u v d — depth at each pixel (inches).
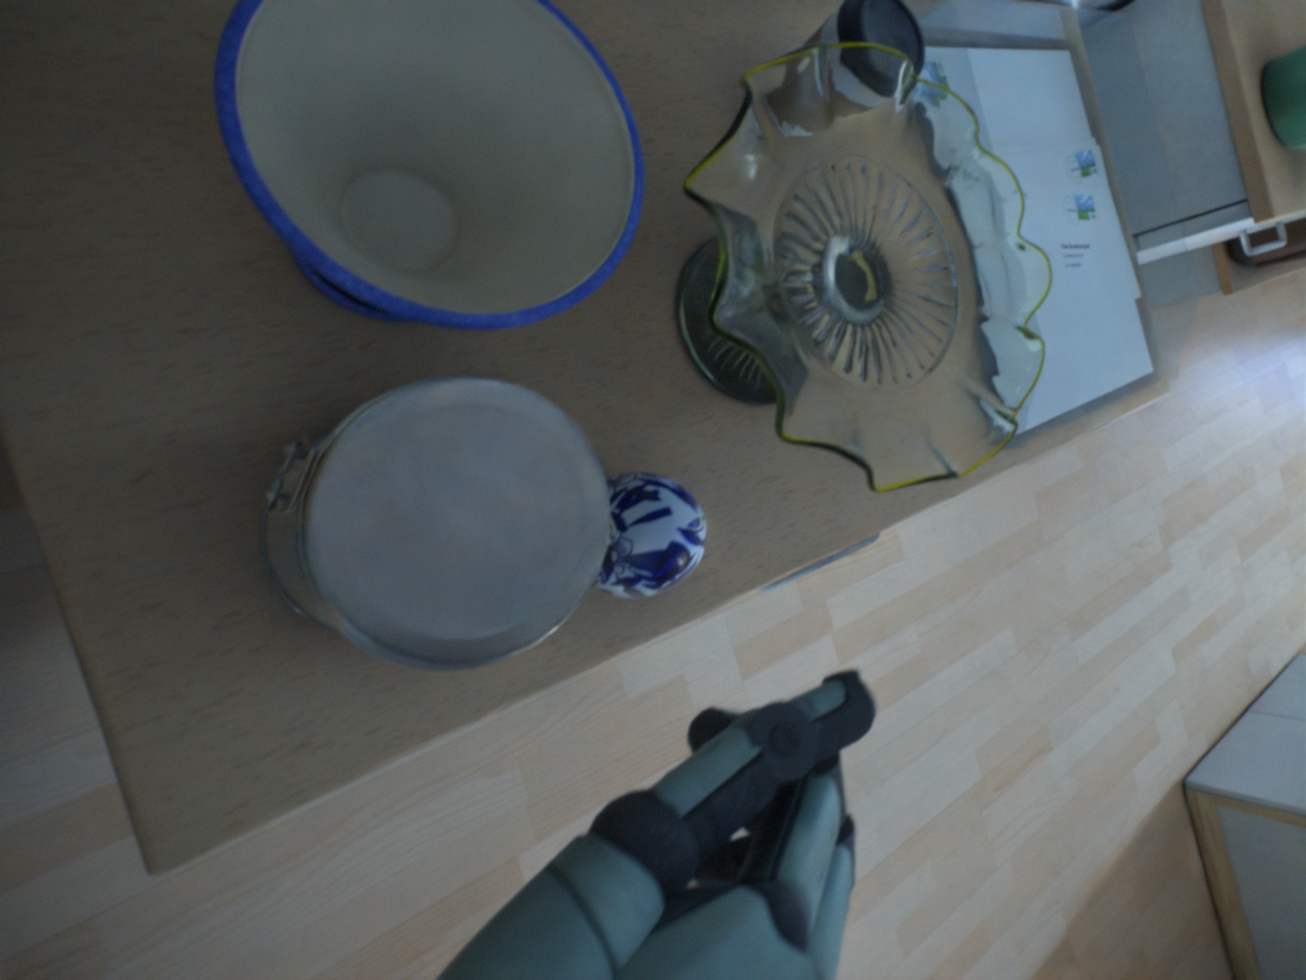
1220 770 88.53
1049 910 73.98
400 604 10.71
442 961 44.41
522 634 11.58
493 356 17.33
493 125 14.95
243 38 10.86
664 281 20.07
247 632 14.21
